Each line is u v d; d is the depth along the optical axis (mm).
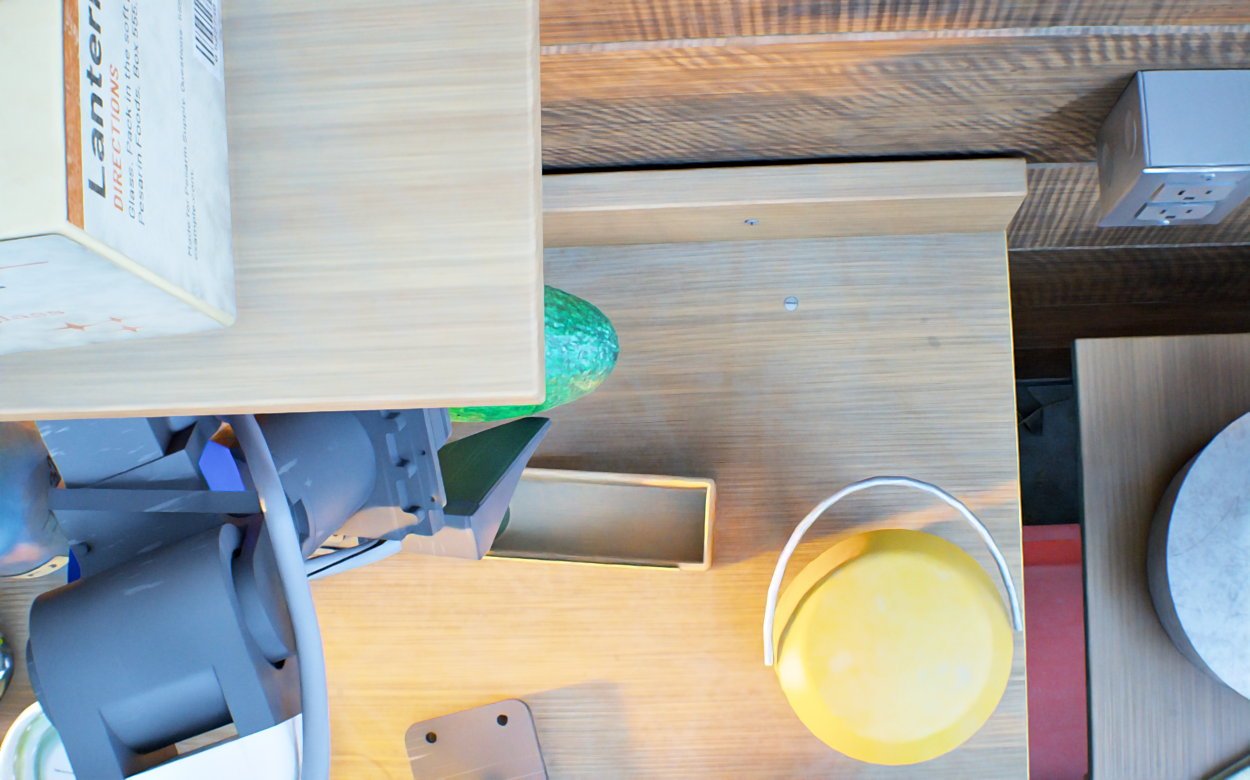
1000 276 976
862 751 753
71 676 528
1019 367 1708
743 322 986
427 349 488
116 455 569
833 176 900
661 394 985
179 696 528
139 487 572
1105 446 1019
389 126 497
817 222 948
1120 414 1021
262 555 558
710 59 744
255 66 503
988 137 873
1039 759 1751
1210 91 755
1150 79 758
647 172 909
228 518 582
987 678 745
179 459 570
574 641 972
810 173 901
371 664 980
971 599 748
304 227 496
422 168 495
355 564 699
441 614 980
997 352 971
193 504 562
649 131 854
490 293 489
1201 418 1016
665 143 877
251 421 594
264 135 500
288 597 550
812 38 722
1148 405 1020
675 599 970
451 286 490
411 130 497
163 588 532
